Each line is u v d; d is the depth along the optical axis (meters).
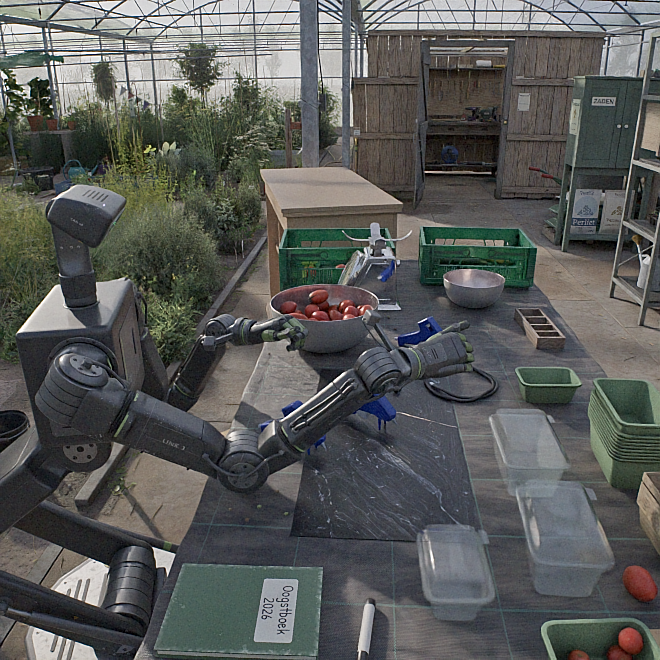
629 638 0.719
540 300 2.012
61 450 1.134
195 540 0.963
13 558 1.965
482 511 1.028
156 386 1.453
